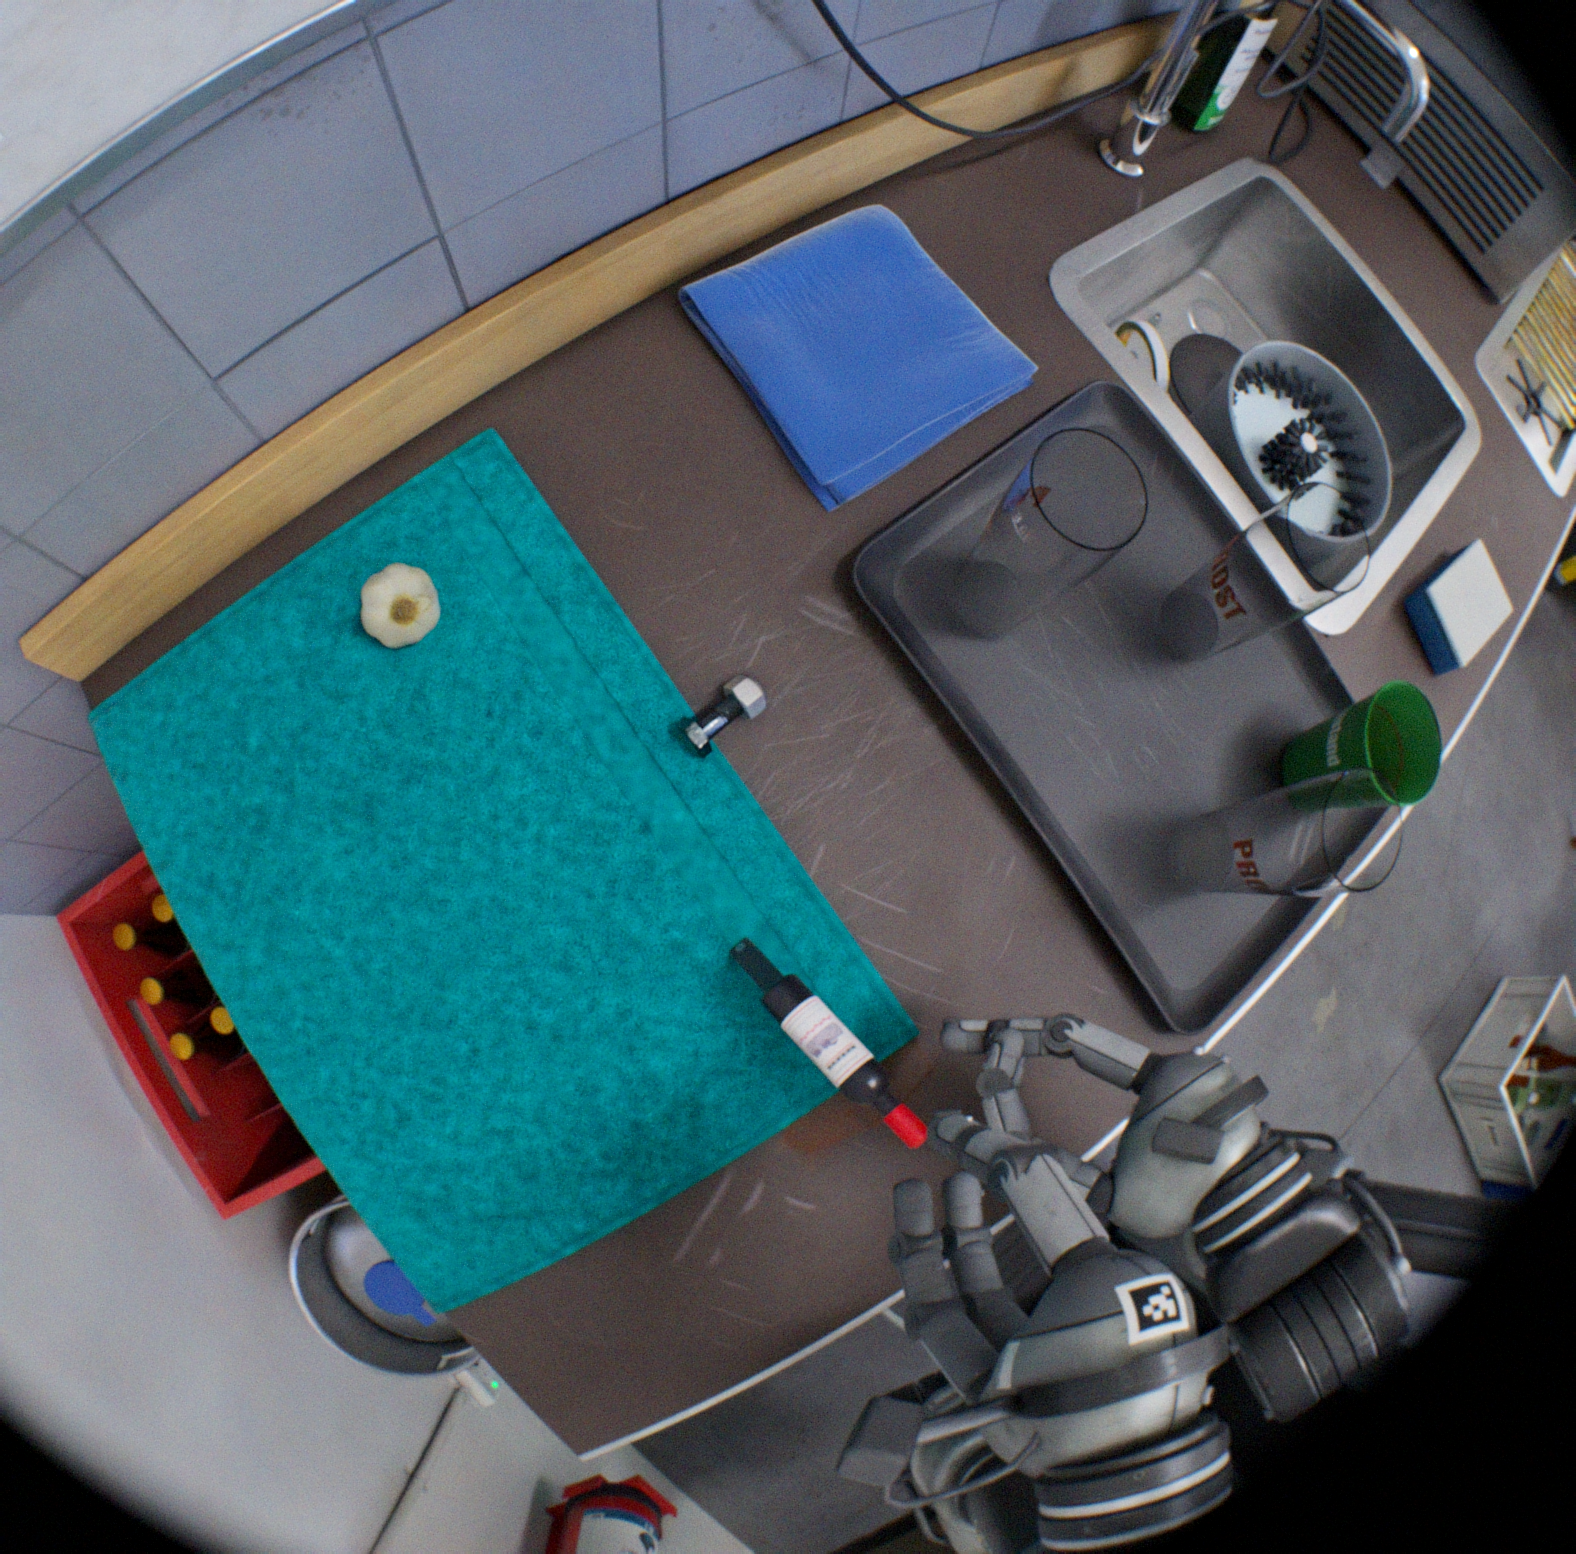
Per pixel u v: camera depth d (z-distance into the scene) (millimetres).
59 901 873
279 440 526
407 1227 462
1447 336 627
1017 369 591
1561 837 1341
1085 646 550
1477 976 1281
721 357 612
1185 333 809
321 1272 818
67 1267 529
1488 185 554
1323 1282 230
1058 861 499
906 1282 276
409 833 529
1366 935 1332
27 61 216
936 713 546
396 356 546
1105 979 499
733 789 532
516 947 511
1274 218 699
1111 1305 182
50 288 326
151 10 236
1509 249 573
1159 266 738
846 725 545
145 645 567
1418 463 679
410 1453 713
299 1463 562
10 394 356
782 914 513
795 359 595
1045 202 651
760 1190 473
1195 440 590
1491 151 523
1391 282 641
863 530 577
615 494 586
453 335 542
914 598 561
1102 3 593
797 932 510
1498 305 643
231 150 336
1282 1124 1247
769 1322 447
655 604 567
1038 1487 156
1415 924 1327
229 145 333
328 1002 502
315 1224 817
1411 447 690
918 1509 340
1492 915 1313
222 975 504
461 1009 501
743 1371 437
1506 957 1283
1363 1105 1237
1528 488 584
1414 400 657
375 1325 815
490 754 541
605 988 504
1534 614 1487
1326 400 609
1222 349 799
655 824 528
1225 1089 316
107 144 272
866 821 530
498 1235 463
